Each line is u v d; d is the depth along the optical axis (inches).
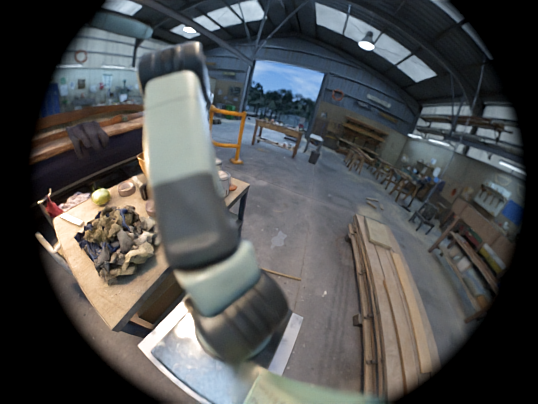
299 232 67.86
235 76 310.77
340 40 191.09
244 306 5.21
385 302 29.92
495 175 62.67
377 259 45.49
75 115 38.78
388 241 53.29
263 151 165.03
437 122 163.16
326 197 106.28
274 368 10.27
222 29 216.12
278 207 81.30
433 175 163.16
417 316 24.00
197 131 5.38
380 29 117.77
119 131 33.53
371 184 169.32
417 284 47.47
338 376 18.75
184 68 5.42
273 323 5.40
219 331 4.00
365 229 61.22
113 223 12.81
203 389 3.90
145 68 4.61
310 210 86.62
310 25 191.89
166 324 11.30
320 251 59.94
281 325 9.67
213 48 288.44
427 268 57.41
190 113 5.33
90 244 9.61
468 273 52.39
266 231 63.42
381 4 78.51
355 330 30.88
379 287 34.65
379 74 223.58
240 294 5.42
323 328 31.52
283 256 53.77
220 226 5.11
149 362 13.02
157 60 4.73
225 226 5.29
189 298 5.18
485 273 26.53
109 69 145.41
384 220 97.16
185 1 115.96
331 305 38.65
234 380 5.06
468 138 93.35
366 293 38.57
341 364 21.72
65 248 8.14
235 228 5.99
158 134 4.86
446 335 21.73
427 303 37.46
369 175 208.52
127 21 78.62
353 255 61.04
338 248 63.55
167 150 4.91
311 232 69.70
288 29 228.35
